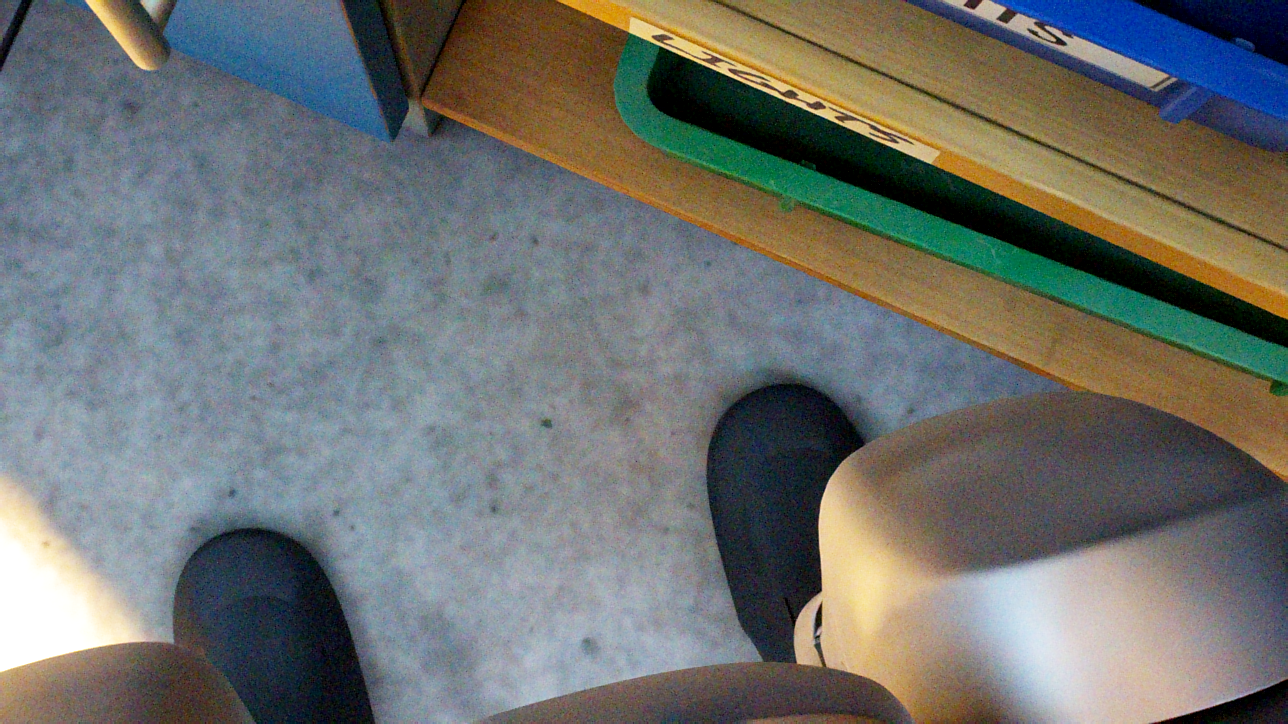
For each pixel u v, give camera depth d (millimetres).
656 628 1261
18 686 658
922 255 1168
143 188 1268
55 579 1254
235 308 1265
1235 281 783
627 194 1180
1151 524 567
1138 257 1167
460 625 1258
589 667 1259
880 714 504
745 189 1168
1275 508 580
